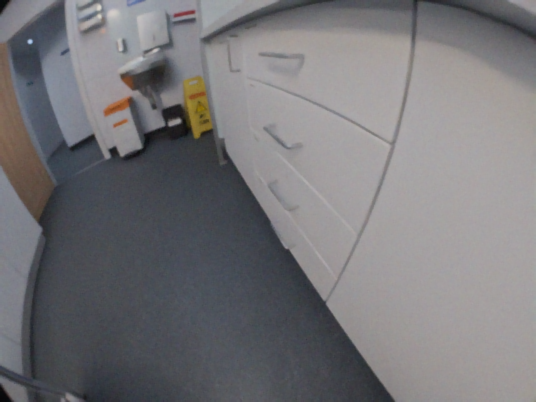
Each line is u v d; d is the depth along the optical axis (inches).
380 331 14.03
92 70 43.15
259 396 17.92
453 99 4.99
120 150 60.44
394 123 8.27
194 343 23.31
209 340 23.88
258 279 31.48
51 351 13.71
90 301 25.24
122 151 61.12
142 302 27.26
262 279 31.47
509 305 3.54
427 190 7.73
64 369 12.54
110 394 13.39
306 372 20.36
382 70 7.48
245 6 12.12
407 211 9.27
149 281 30.39
